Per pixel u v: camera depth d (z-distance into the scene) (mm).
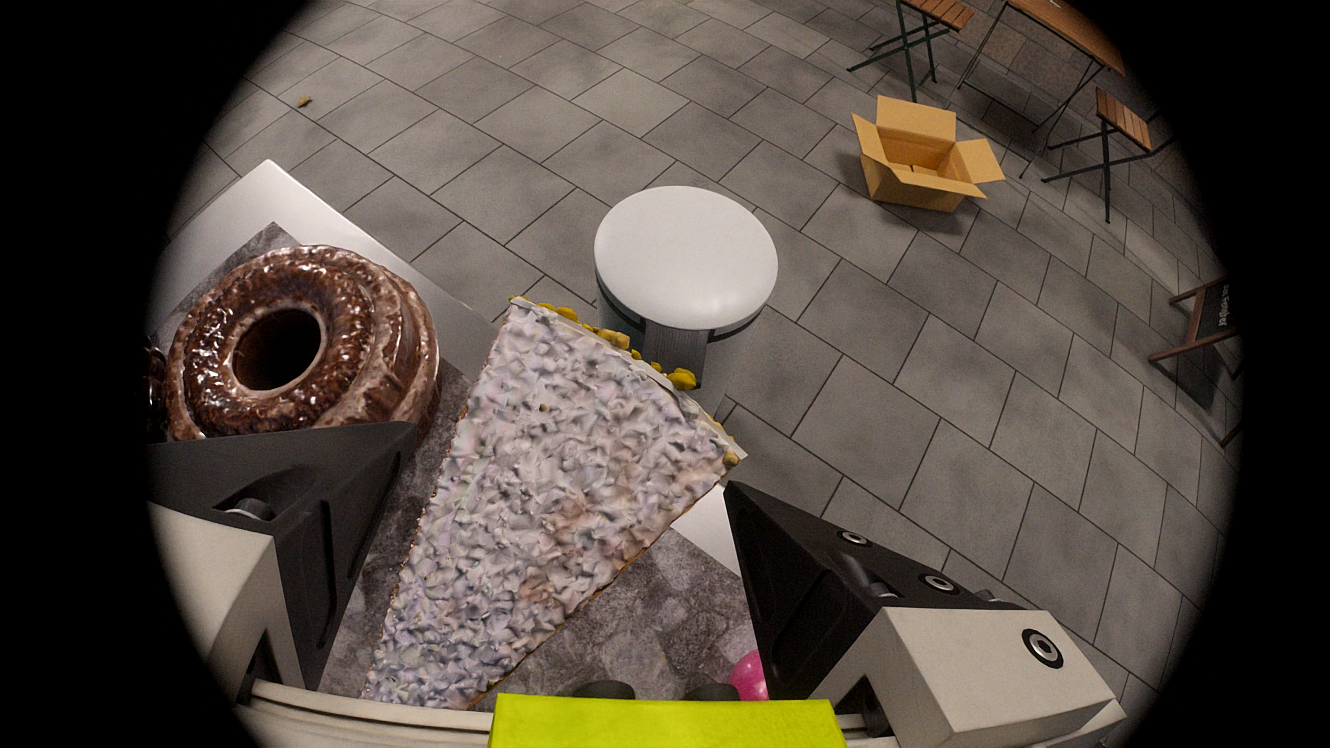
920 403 1638
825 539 102
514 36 2248
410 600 90
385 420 285
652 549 329
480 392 100
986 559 1432
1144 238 2327
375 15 2244
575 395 105
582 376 106
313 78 1968
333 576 68
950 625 72
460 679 91
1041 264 2055
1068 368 1814
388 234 1635
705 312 825
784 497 1431
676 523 341
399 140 1840
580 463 102
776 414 1544
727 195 1932
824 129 2222
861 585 89
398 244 1622
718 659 305
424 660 90
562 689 286
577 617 305
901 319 1784
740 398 1550
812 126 2219
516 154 1878
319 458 73
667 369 804
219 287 283
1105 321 1971
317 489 63
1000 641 72
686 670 300
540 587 97
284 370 321
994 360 1769
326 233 404
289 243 392
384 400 277
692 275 849
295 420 251
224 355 266
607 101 2095
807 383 1609
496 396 101
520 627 95
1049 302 1957
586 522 101
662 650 303
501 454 99
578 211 1790
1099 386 1803
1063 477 1597
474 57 2136
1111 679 1310
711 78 2279
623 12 2467
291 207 412
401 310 298
